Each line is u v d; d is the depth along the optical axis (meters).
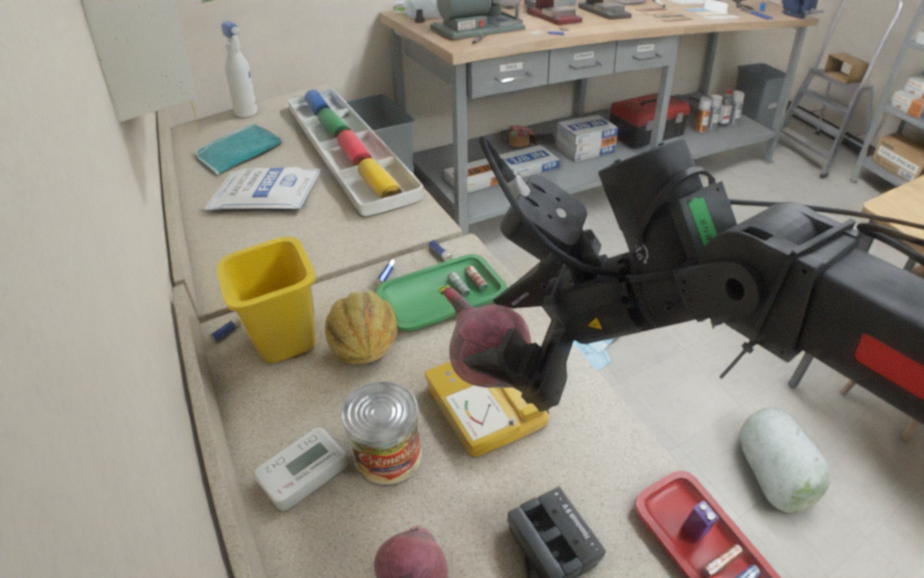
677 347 2.013
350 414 0.599
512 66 1.921
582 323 0.394
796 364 1.923
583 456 0.652
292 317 0.723
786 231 0.274
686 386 1.877
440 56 1.851
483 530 0.587
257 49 2.096
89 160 0.476
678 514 0.584
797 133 3.095
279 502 0.589
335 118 1.298
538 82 2.012
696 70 3.266
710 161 3.054
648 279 0.351
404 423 0.589
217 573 0.445
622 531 0.578
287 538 0.579
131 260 0.568
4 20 0.305
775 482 1.430
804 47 3.306
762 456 1.502
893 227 1.282
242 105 1.421
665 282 0.347
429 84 2.559
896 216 1.314
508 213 0.367
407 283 0.879
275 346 0.743
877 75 2.907
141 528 0.307
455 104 1.944
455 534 0.584
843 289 0.238
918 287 0.229
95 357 0.341
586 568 0.533
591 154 2.638
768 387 1.853
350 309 0.719
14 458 0.186
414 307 0.843
